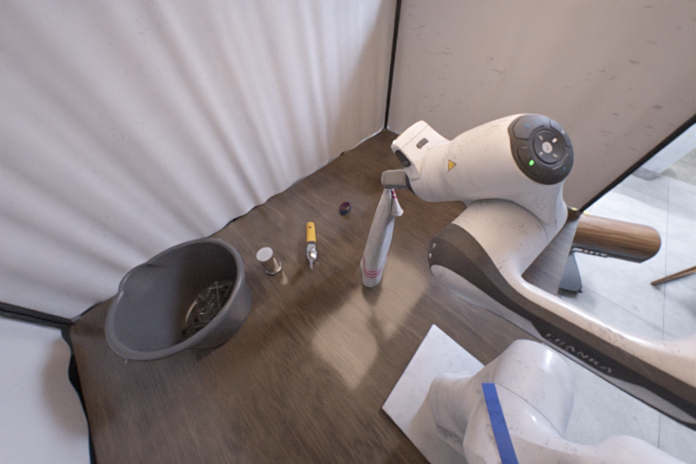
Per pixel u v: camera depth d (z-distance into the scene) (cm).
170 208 84.3
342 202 116.5
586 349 17.5
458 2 98.4
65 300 74.6
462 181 24.6
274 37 79.8
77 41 50.3
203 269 79.6
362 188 123.6
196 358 70.8
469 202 30.3
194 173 84.4
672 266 188.4
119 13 52.5
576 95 90.2
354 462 56.2
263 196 114.2
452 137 136.7
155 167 73.1
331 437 59.2
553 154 19.4
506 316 22.4
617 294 172.5
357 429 60.2
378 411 62.6
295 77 93.6
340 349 72.5
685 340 16.3
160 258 68.6
